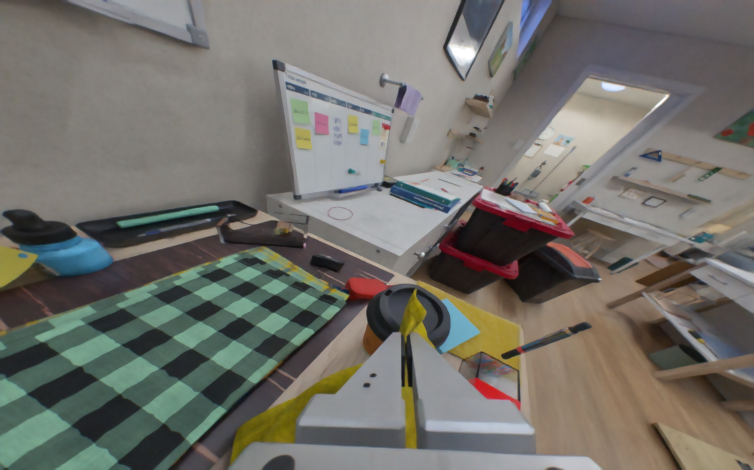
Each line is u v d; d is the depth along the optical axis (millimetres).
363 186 679
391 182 824
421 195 773
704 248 3655
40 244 200
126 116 285
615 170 2310
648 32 1743
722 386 1257
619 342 1416
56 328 174
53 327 174
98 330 180
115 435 135
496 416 53
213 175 419
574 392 997
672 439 886
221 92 349
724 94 1768
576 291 1890
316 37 414
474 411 55
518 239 1026
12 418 130
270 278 277
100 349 169
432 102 999
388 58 601
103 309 195
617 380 1128
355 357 234
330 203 567
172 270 267
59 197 282
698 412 1085
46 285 214
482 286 1310
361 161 638
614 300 1932
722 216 3514
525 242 1027
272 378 196
